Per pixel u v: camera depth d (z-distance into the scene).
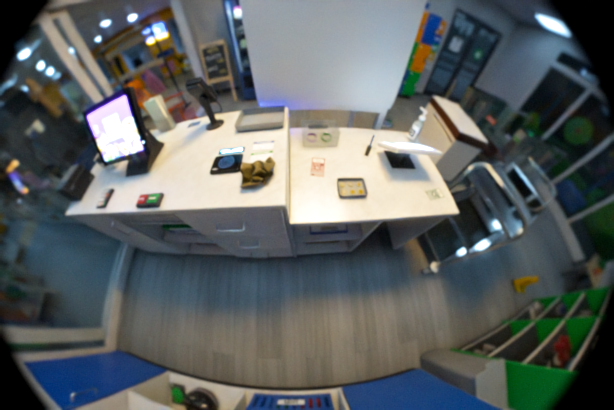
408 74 2.393
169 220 0.632
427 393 0.455
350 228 0.954
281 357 0.915
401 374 0.712
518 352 0.445
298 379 0.829
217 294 1.142
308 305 1.112
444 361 0.630
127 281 1.124
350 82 0.781
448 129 1.254
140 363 0.659
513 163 0.796
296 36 0.570
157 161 0.650
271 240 0.830
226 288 1.169
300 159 0.816
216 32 1.978
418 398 0.444
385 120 2.229
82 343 0.694
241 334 0.994
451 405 0.313
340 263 1.268
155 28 2.998
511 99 1.826
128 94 0.378
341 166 0.789
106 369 0.429
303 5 0.444
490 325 0.836
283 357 0.915
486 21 1.222
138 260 1.244
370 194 0.704
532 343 0.433
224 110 2.584
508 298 0.916
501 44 1.446
